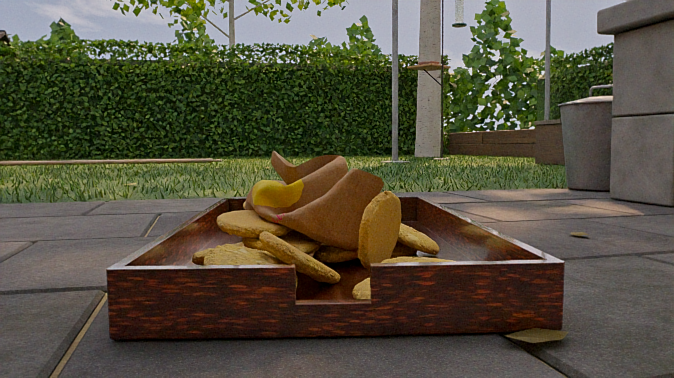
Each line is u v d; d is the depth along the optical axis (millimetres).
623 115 1255
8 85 6133
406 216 867
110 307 365
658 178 1156
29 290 500
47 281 531
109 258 643
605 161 1500
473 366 326
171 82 6555
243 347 360
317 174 555
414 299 374
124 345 363
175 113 6488
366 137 7178
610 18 1248
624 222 922
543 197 1356
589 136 1513
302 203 553
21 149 6115
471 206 1181
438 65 4970
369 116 7091
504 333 391
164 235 502
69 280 536
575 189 1583
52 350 351
